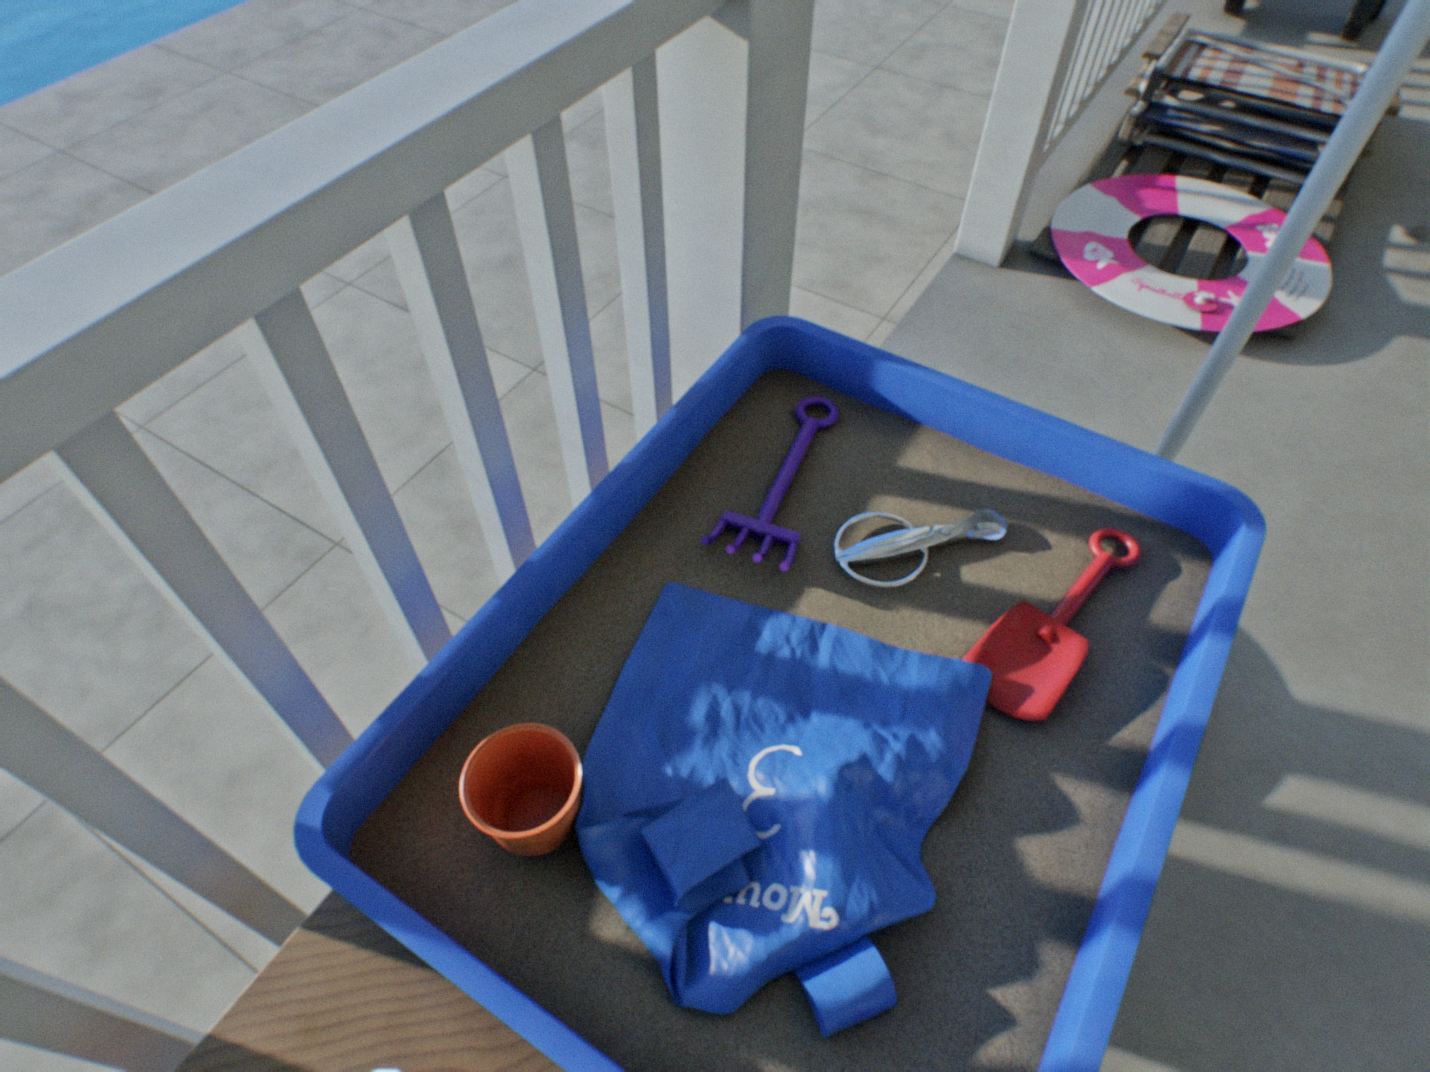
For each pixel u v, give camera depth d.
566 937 0.541
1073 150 2.338
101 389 0.396
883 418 0.821
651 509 0.751
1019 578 0.708
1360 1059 1.050
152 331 0.404
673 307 0.960
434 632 0.743
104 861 1.343
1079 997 0.489
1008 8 3.275
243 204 0.440
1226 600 0.635
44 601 1.633
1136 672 0.657
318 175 0.457
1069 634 0.657
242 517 1.759
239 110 2.772
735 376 0.805
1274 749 1.293
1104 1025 0.467
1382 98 0.683
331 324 2.129
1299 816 1.232
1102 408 1.734
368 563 0.655
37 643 1.578
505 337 2.103
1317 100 2.075
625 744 0.614
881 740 0.593
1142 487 0.731
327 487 0.589
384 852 0.573
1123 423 1.708
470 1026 0.571
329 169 0.461
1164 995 1.092
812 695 0.639
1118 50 2.400
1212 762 1.280
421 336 0.619
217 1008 1.221
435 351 0.622
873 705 0.634
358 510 0.600
